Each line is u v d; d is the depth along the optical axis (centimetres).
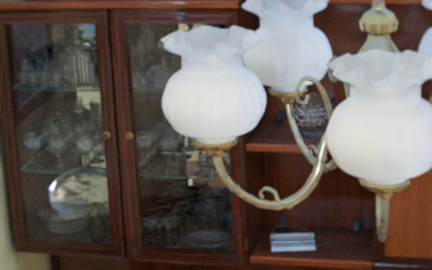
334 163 164.6
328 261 371.1
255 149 365.3
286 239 383.0
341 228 399.0
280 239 391.1
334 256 374.5
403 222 358.1
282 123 387.8
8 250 398.9
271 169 400.0
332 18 377.6
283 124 386.5
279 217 404.9
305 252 379.1
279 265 410.8
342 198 396.6
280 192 401.8
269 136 373.3
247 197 152.0
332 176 395.0
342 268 404.9
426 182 352.1
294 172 398.1
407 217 357.3
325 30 379.5
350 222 398.6
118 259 427.1
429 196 353.2
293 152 362.5
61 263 434.2
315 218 401.5
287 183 400.1
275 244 386.9
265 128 382.7
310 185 153.2
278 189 401.7
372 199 393.9
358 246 381.9
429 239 357.7
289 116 174.1
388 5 371.5
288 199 153.5
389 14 147.2
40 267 426.2
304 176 397.6
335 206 398.2
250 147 365.5
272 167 399.7
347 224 399.1
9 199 398.3
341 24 377.5
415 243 359.3
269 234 396.6
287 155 396.8
